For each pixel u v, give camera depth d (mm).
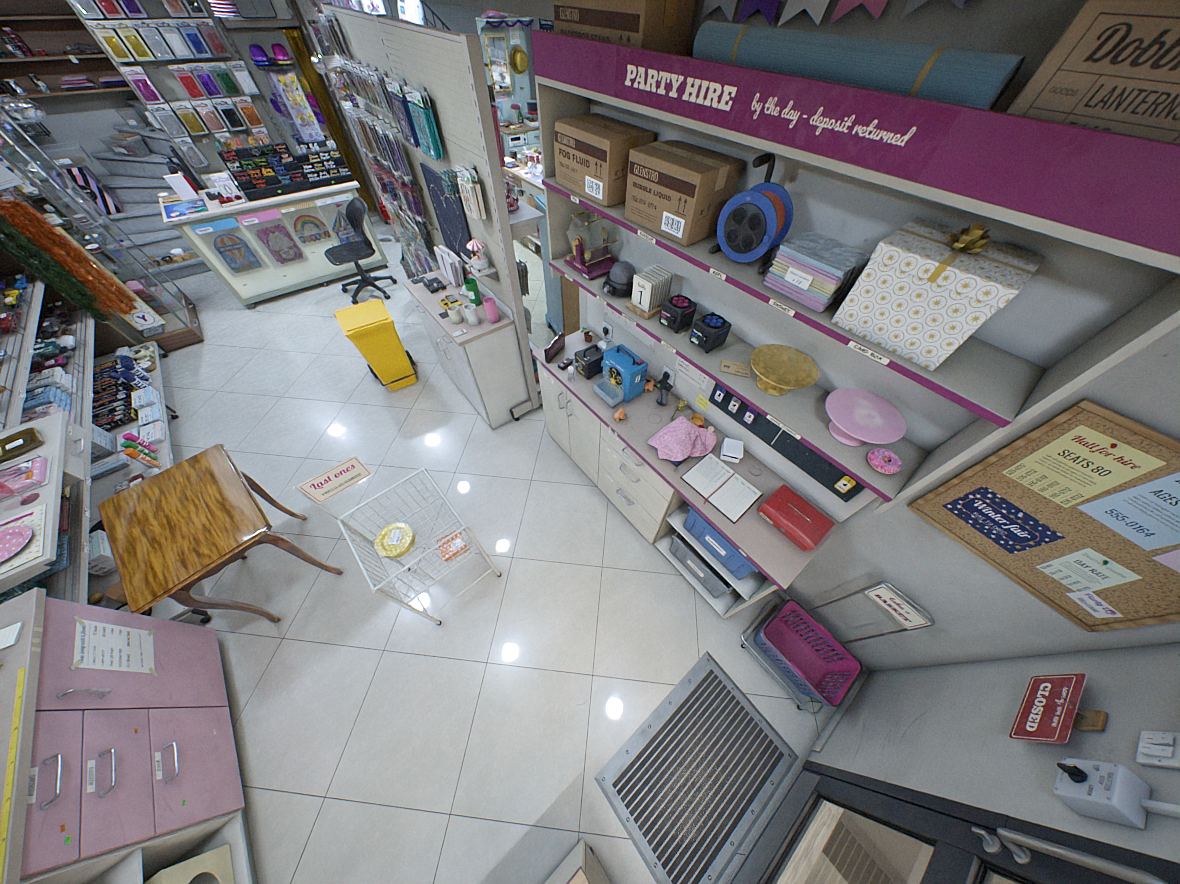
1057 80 534
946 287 721
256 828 1558
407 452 2778
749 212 976
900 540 1375
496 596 2156
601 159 1238
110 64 3757
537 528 2425
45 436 1730
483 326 2303
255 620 2047
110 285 2884
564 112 1401
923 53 656
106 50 3148
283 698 1834
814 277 916
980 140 594
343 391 3157
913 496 1251
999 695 1193
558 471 2706
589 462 2401
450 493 2571
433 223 2635
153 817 1234
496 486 2615
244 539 1563
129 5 3027
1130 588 917
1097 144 516
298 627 2031
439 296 2501
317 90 4059
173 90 3479
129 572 1468
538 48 1203
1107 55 496
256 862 1499
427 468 2694
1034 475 952
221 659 1930
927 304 760
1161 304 601
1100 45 496
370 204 5016
